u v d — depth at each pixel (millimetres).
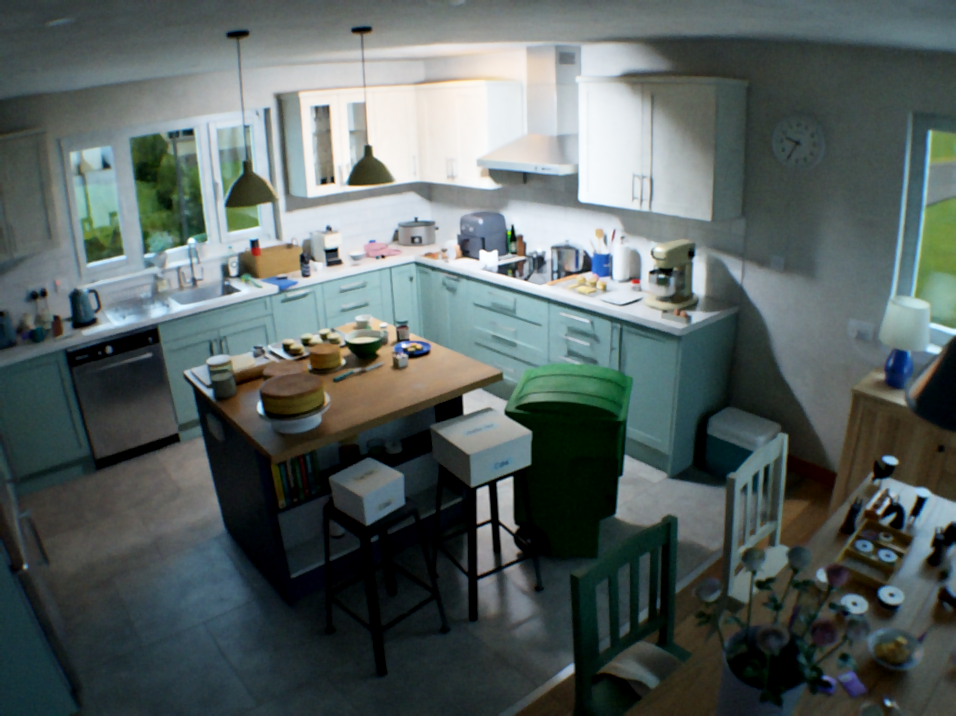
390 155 5100
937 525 2020
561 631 2749
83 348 3735
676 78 3327
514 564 2883
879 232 3060
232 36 2320
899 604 1679
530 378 3248
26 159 3413
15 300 3862
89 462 3982
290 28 2450
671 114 3447
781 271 3560
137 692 2368
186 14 1745
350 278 4884
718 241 3825
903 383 2919
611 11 2353
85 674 2423
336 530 3103
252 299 4428
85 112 3842
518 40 3706
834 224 3245
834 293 3352
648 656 1968
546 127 4275
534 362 4466
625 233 4343
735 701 1215
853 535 1981
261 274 4711
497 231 4934
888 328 2864
